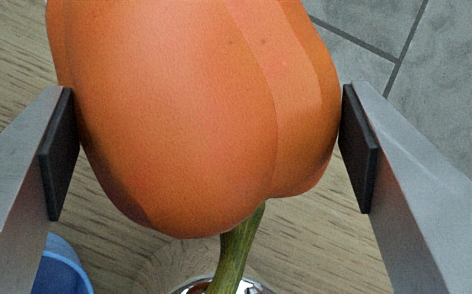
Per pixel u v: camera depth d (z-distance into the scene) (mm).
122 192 158
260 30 157
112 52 149
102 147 156
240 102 152
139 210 157
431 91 1290
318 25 1252
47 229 149
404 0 1282
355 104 163
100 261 337
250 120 153
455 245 114
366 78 1267
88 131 169
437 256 111
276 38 158
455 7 1299
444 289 106
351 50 1262
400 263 130
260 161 155
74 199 335
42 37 332
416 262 120
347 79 1261
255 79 155
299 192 201
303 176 166
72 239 334
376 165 148
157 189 151
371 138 149
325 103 162
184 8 150
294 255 354
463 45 1302
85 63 154
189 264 275
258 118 154
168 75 147
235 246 184
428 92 1289
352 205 360
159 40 148
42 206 145
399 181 131
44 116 154
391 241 136
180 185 150
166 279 269
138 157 150
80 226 335
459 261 110
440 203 125
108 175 159
